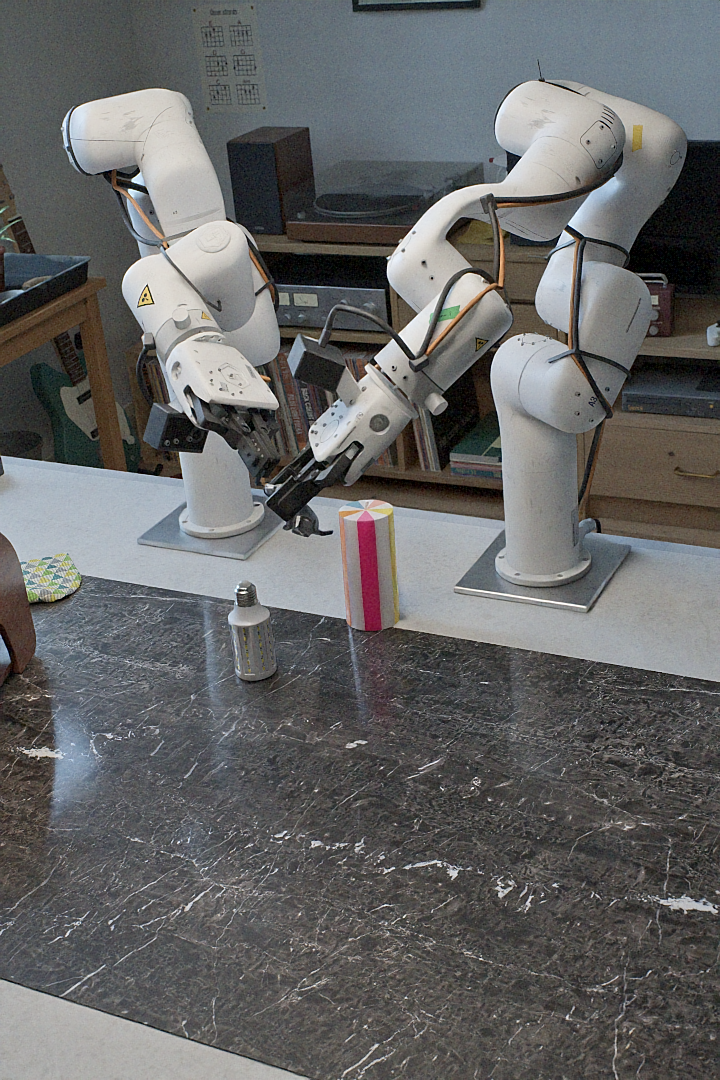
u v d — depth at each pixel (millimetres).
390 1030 1280
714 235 3738
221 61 4302
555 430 1883
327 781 1612
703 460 3752
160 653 1890
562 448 1881
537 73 3928
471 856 1478
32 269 3589
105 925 1435
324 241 3964
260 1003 1323
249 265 1746
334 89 4193
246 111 4337
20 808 1618
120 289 4475
